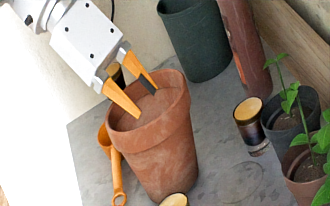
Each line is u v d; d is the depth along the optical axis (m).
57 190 1.649
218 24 1.387
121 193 1.251
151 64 1.614
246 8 1.230
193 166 1.188
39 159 1.617
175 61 1.534
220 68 1.410
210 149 1.248
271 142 1.080
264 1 1.383
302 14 1.289
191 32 1.371
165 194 1.178
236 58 1.269
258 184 1.123
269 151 1.171
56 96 1.585
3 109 1.671
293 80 1.288
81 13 1.119
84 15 1.119
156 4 1.578
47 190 1.643
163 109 1.236
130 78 1.612
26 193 1.744
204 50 1.387
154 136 1.116
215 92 1.375
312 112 1.039
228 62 1.420
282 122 1.082
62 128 1.609
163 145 1.133
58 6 1.100
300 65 1.287
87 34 1.106
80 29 1.105
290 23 1.251
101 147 1.334
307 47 1.198
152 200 1.205
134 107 1.093
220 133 1.270
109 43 1.114
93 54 1.092
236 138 1.238
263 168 1.146
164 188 1.172
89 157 1.405
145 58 1.607
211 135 1.277
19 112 1.576
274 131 1.047
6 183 1.852
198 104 1.370
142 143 1.120
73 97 1.595
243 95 1.325
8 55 1.535
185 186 1.181
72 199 1.663
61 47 1.102
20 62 1.545
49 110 1.590
